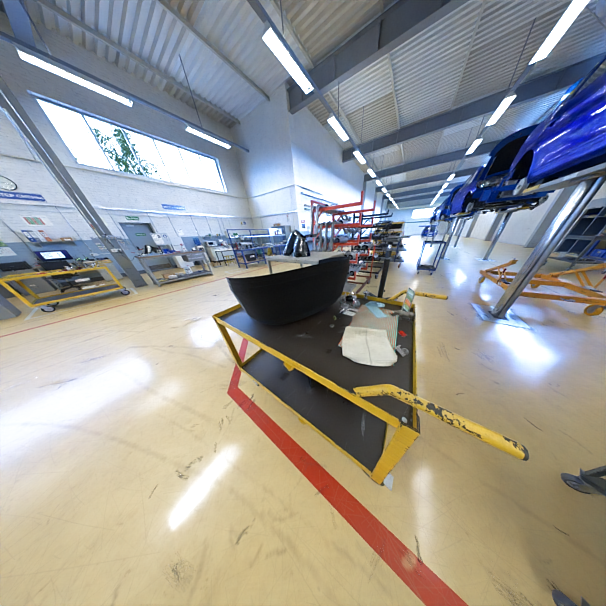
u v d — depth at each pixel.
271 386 1.034
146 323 2.323
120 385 1.324
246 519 0.662
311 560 0.572
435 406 0.306
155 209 6.057
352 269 2.621
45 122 4.027
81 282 5.008
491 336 1.671
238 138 7.603
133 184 5.465
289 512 0.674
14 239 4.020
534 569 0.538
